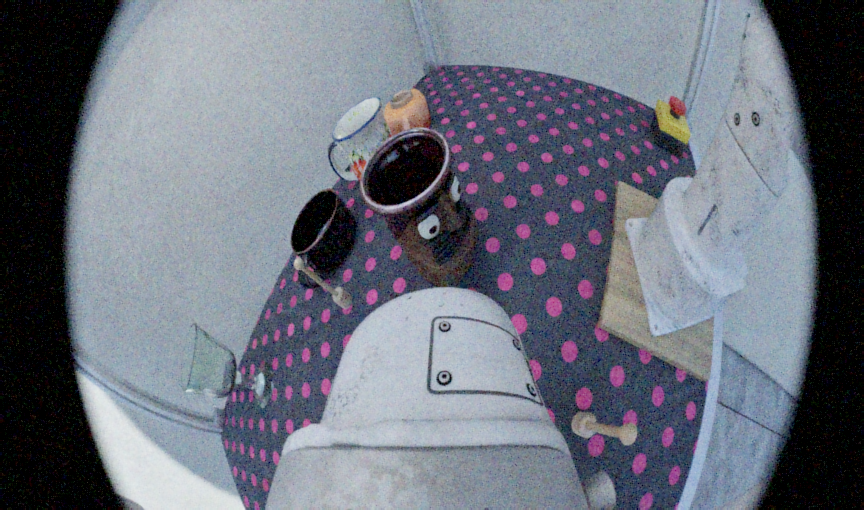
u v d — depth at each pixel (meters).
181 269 0.259
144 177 0.140
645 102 0.380
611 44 0.351
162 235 0.205
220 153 0.298
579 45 0.415
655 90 0.335
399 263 0.316
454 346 0.053
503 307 0.247
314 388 0.265
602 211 0.256
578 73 0.474
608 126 0.317
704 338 0.126
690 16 0.137
